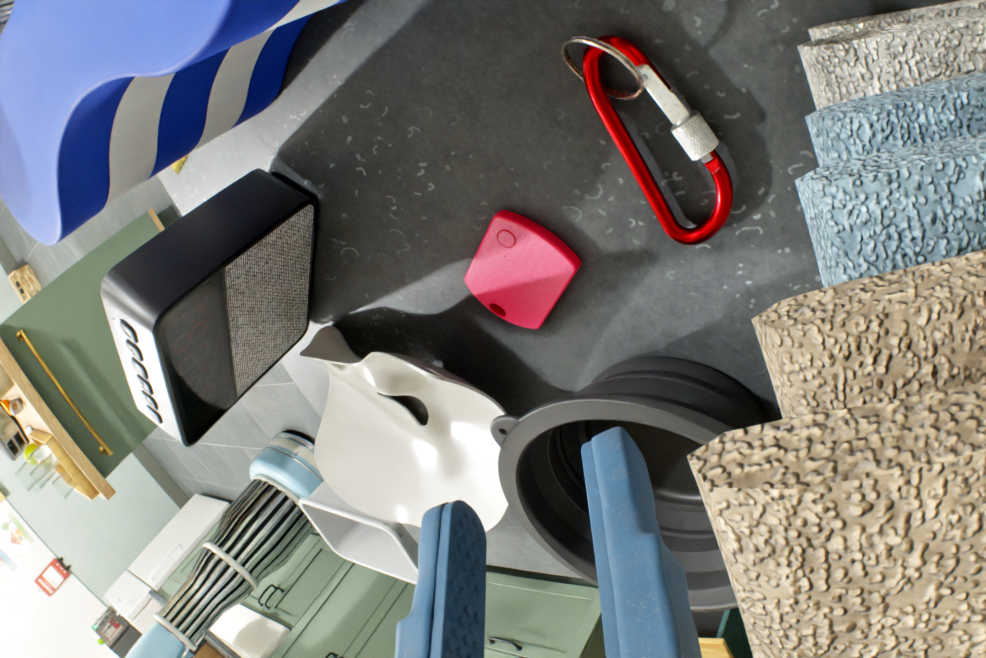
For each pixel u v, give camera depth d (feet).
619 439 0.466
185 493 15.169
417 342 1.088
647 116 0.646
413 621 0.441
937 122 0.288
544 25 0.637
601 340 0.877
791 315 0.259
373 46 0.760
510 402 1.062
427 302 1.012
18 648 10.588
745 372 0.781
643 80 0.580
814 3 0.471
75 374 5.751
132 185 0.717
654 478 0.983
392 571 5.924
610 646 0.335
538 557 1.354
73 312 5.805
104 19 0.367
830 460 0.176
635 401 0.676
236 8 0.317
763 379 0.772
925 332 0.208
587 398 0.712
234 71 0.728
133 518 14.016
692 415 0.647
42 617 11.365
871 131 0.322
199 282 0.803
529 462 0.904
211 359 0.933
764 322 0.267
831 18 0.471
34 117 0.509
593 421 0.971
